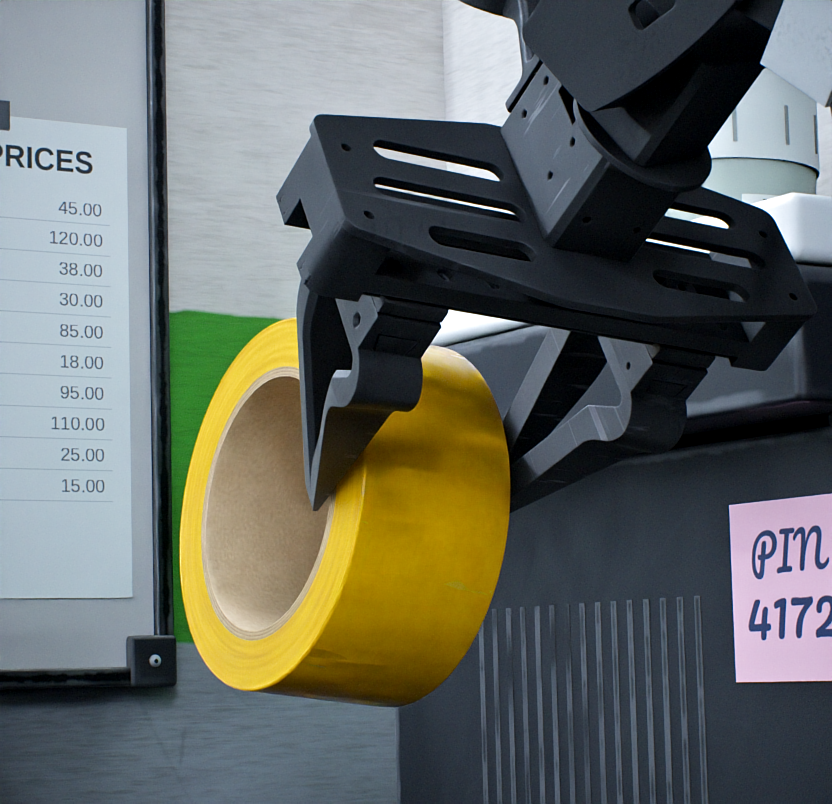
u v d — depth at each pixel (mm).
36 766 1479
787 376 931
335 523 682
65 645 1482
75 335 1507
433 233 612
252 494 759
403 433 684
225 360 1577
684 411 677
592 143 607
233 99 1601
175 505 1547
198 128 1585
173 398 1554
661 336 657
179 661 1536
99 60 1538
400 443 682
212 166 1588
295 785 1569
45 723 1485
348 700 719
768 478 1003
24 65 1511
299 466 765
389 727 1610
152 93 1548
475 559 692
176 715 1531
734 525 1019
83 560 1493
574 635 1115
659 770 1058
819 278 936
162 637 1508
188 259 1571
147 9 1556
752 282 662
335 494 684
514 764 1151
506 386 1095
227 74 1601
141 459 1522
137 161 1544
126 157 1538
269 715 1565
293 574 761
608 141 608
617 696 1085
